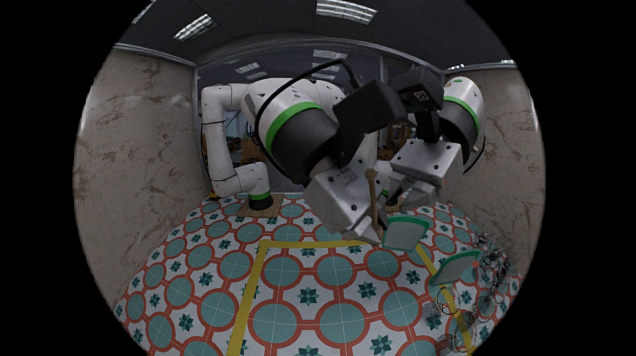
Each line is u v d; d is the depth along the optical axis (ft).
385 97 0.235
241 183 2.026
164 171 1.612
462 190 1.895
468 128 0.313
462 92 0.332
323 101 0.760
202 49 6.901
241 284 1.136
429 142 0.465
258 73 17.976
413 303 0.786
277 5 4.156
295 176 0.542
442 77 1.800
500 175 0.876
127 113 0.658
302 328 0.763
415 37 4.581
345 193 0.454
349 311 0.891
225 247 1.601
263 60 13.474
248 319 0.786
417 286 0.946
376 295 0.997
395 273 1.186
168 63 1.079
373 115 0.272
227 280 1.146
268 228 2.041
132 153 0.901
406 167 0.502
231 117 31.903
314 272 1.347
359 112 0.294
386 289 1.033
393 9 2.971
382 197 0.570
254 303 0.957
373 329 0.674
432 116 0.382
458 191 2.017
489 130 1.016
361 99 0.275
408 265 1.237
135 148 0.949
